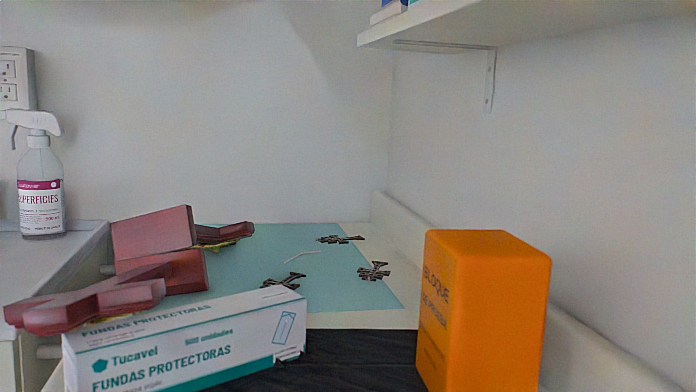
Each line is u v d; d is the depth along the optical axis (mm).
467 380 417
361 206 1117
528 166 580
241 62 1012
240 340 471
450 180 789
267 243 917
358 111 1078
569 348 452
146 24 965
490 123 667
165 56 981
